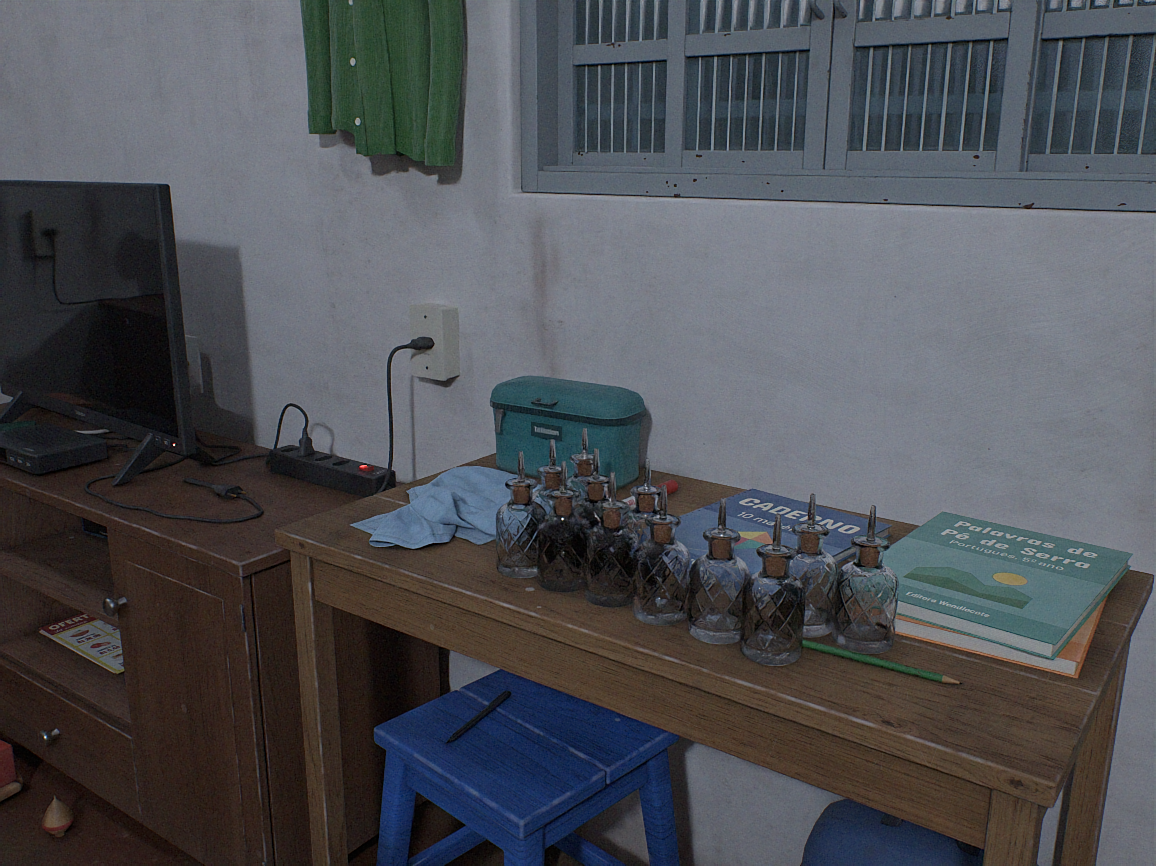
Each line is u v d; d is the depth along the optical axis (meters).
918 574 1.033
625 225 1.451
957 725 0.817
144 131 2.073
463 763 1.235
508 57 1.511
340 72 1.628
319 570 1.230
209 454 1.827
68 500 1.642
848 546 1.155
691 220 1.388
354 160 1.740
